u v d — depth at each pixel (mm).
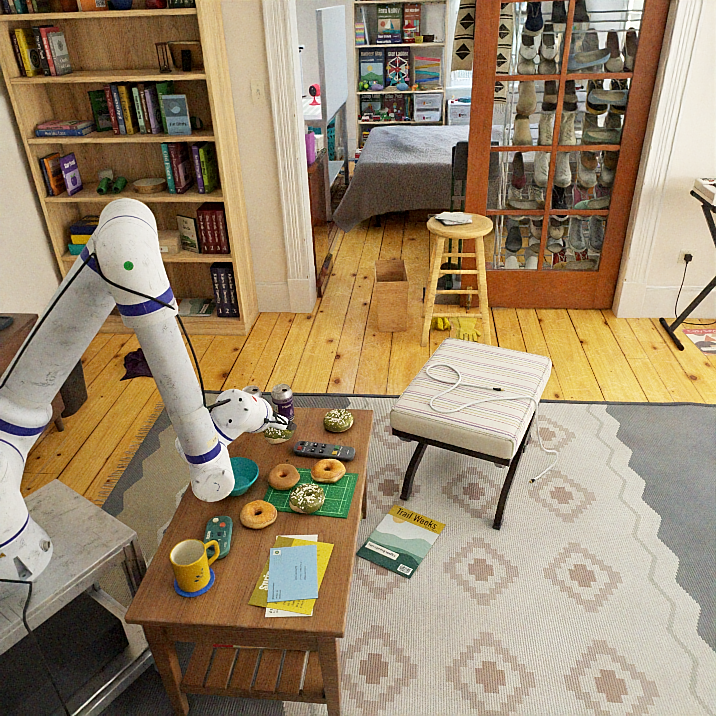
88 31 3055
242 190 3359
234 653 1650
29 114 3075
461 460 2512
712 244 3305
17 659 1537
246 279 3472
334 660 1447
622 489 2338
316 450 1871
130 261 1188
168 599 1447
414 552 2104
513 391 2203
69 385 2817
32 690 1466
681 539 2121
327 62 4659
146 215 1330
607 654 1767
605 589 1958
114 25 3030
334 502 1699
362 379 3069
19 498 1352
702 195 2959
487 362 2375
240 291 3363
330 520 1646
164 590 1469
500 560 2068
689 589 1946
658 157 3099
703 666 1728
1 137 2974
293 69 3077
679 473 2404
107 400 2982
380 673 1740
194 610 1419
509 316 3600
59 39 2953
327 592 1449
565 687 1689
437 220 3194
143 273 1207
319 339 3436
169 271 3669
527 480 2398
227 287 3410
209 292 3713
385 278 3638
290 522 1644
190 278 3679
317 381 3066
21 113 3014
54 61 2944
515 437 1993
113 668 1617
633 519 2207
